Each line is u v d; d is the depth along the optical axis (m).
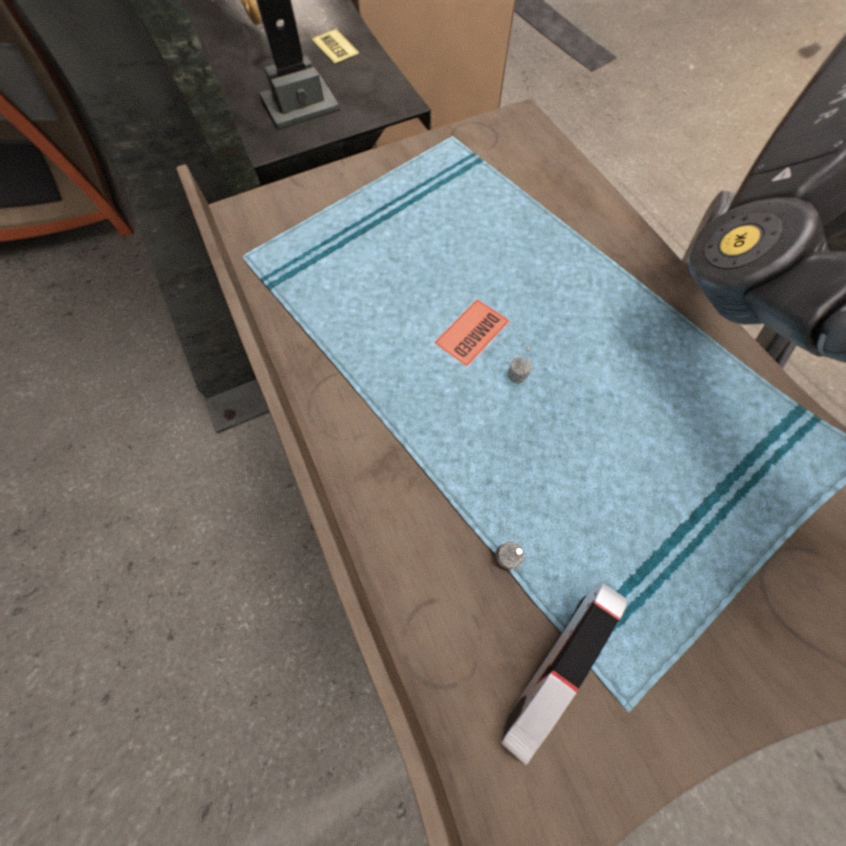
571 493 0.487
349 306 0.590
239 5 0.941
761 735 0.408
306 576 1.300
